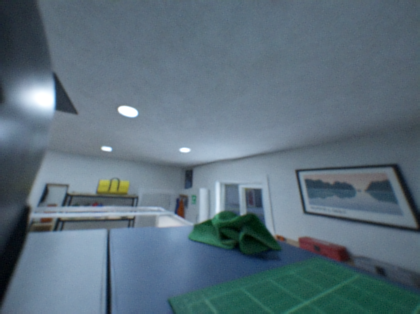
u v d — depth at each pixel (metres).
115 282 0.156
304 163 1.443
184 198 3.387
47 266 0.175
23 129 0.063
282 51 0.508
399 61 0.510
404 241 0.891
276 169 1.673
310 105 0.796
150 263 0.199
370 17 0.395
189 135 1.408
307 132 1.135
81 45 0.546
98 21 0.459
